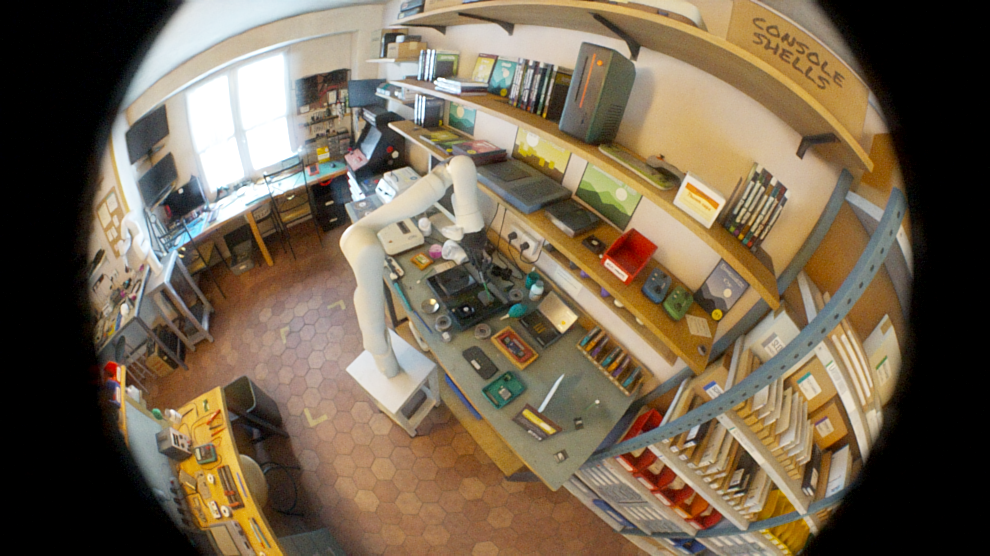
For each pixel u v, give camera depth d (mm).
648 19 279
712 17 295
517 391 911
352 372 1001
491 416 831
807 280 328
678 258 742
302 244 2381
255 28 730
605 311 1075
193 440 357
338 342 1766
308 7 848
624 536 990
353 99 1914
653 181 516
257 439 912
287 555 267
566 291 1220
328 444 1215
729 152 484
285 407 1272
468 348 1000
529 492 1264
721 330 671
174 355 841
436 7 675
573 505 1205
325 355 1658
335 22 1245
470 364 954
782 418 308
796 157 311
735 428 363
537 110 794
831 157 182
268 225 2290
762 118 354
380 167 1773
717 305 633
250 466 605
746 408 361
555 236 786
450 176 637
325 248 2407
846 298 132
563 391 935
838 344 164
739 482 385
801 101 144
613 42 577
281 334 1648
